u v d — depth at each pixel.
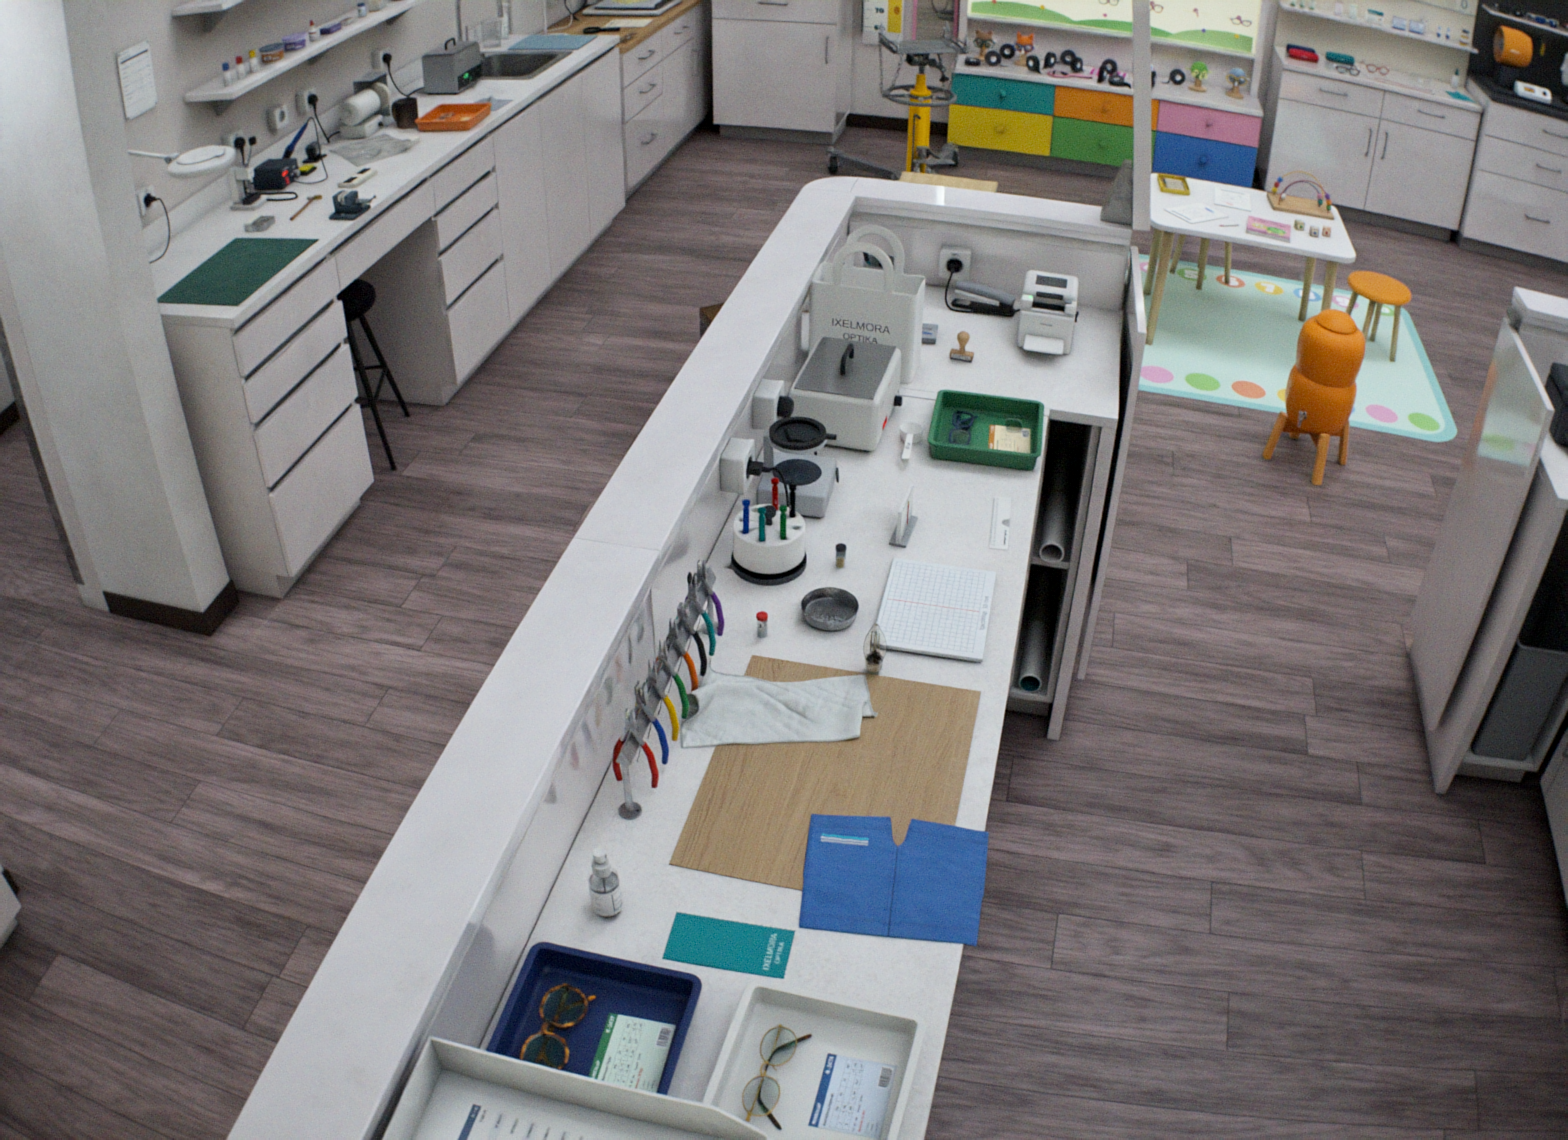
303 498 3.385
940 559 2.132
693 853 1.625
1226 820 2.843
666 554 1.841
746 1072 1.363
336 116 4.113
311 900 2.623
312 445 3.466
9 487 3.942
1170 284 5.204
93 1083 2.177
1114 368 2.682
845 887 1.581
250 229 3.355
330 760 2.968
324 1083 1.098
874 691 1.873
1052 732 3.050
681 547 1.960
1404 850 2.742
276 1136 1.044
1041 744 3.052
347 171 3.735
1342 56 5.710
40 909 2.523
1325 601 3.498
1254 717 3.119
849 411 2.337
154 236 3.287
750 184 6.024
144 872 2.645
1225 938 2.570
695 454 1.980
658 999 1.441
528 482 3.933
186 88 3.275
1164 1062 2.329
